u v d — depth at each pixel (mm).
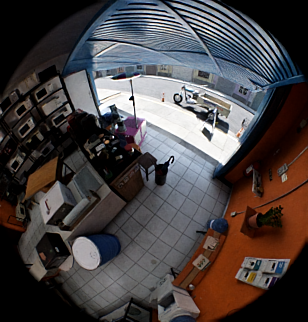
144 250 1242
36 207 1230
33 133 1156
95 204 919
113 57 1177
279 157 692
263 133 958
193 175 2135
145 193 1877
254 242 486
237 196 1474
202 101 3229
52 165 1029
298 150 338
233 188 1820
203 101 3202
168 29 309
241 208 1141
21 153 934
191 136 2930
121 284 760
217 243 948
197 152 2545
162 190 1924
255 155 1220
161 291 575
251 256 383
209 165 2304
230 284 280
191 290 525
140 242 1327
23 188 1110
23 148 991
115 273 897
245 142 1107
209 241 985
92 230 1048
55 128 1650
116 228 1440
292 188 338
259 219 542
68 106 1912
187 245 1292
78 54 553
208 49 494
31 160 1262
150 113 3716
